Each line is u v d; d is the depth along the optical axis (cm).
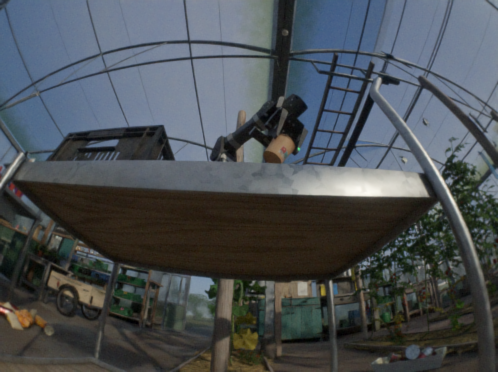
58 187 27.2
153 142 35.1
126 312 317.2
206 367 103.4
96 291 187.6
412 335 127.3
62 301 196.4
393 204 26.1
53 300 212.7
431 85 117.0
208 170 24.1
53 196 30.1
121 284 372.1
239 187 22.5
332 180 23.2
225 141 74.7
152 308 346.5
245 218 30.4
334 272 58.5
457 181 95.1
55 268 227.6
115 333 171.3
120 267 377.4
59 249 357.4
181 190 22.3
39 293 157.6
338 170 24.2
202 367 103.2
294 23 155.5
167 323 352.3
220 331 74.2
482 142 73.4
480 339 7.6
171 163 24.9
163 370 93.5
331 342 46.8
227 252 43.7
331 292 57.0
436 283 214.2
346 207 27.0
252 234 35.0
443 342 67.0
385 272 400.7
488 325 7.6
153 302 358.4
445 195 19.4
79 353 69.4
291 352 198.1
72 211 34.5
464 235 15.3
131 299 334.0
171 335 282.4
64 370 23.4
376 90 37.5
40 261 187.4
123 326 245.2
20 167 25.4
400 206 26.6
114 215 33.3
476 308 10.2
